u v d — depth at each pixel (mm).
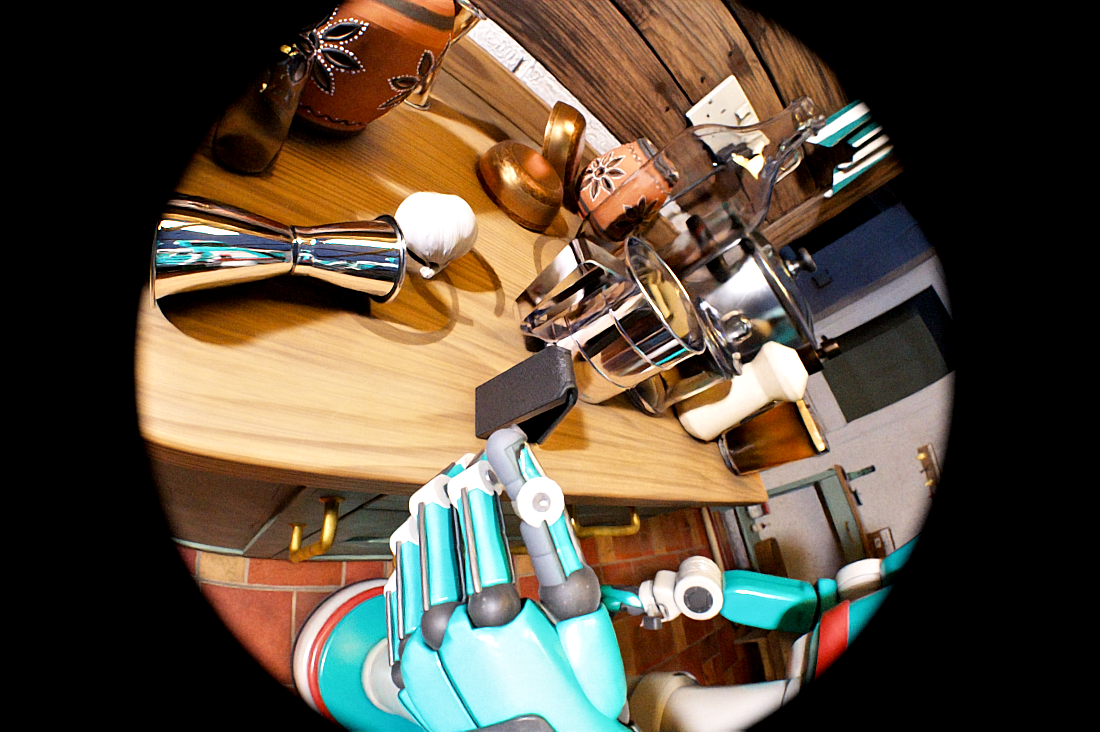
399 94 203
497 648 65
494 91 441
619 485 273
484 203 325
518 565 1185
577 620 74
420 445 175
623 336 238
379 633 695
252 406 130
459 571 83
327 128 209
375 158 247
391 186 246
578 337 256
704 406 383
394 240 166
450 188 297
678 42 423
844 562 1838
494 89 439
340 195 209
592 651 70
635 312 228
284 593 717
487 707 63
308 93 178
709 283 426
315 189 197
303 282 168
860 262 2193
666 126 527
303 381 148
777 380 336
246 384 131
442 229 202
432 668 69
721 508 2253
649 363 248
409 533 96
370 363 175
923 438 1697
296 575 753
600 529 390
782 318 391
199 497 270
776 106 503
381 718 604
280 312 154
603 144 545
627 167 418
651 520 1840
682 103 497
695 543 2045
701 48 430
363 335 180
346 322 176
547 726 60
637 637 1390
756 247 389
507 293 285
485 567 76
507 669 64
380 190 236
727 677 1674
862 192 653
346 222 157
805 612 349
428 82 306
